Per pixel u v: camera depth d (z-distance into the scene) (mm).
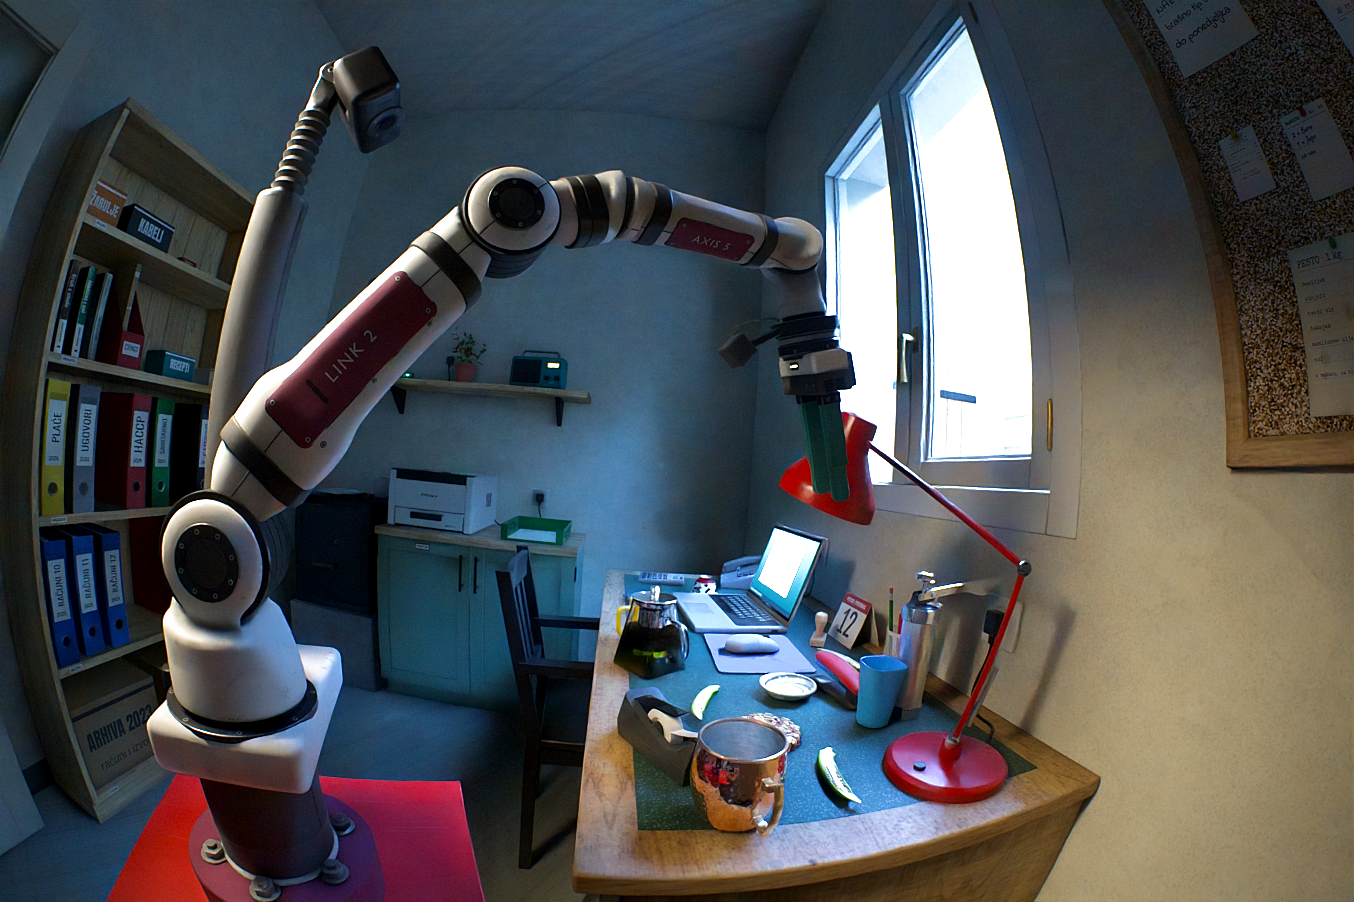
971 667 731
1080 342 553
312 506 1845
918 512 986
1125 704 394
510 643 1019
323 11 1311
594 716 643
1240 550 277
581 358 2371
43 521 487
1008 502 707
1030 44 525
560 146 2382
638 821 414
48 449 510
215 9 736
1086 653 486
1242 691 230
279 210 299
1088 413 539
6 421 431
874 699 621
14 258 381
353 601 1855
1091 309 526
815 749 574
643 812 431
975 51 692
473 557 1861
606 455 2373
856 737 603
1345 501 143
